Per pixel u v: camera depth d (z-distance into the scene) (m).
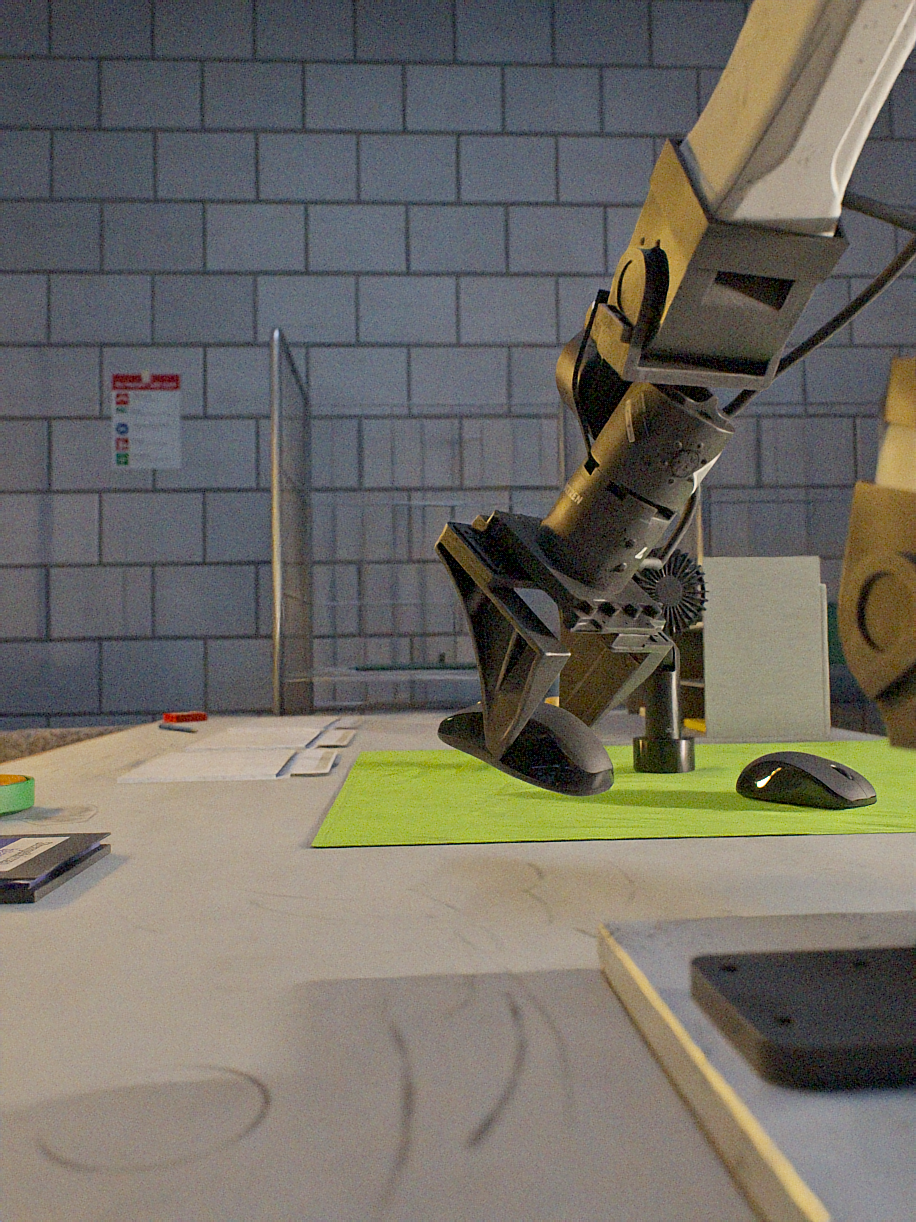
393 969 0.375
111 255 3.036
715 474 3.104
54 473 2.999
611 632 0.498
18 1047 0.305
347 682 3.018
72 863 0.546
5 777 0.772
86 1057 0.297
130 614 2.993
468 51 3.121
